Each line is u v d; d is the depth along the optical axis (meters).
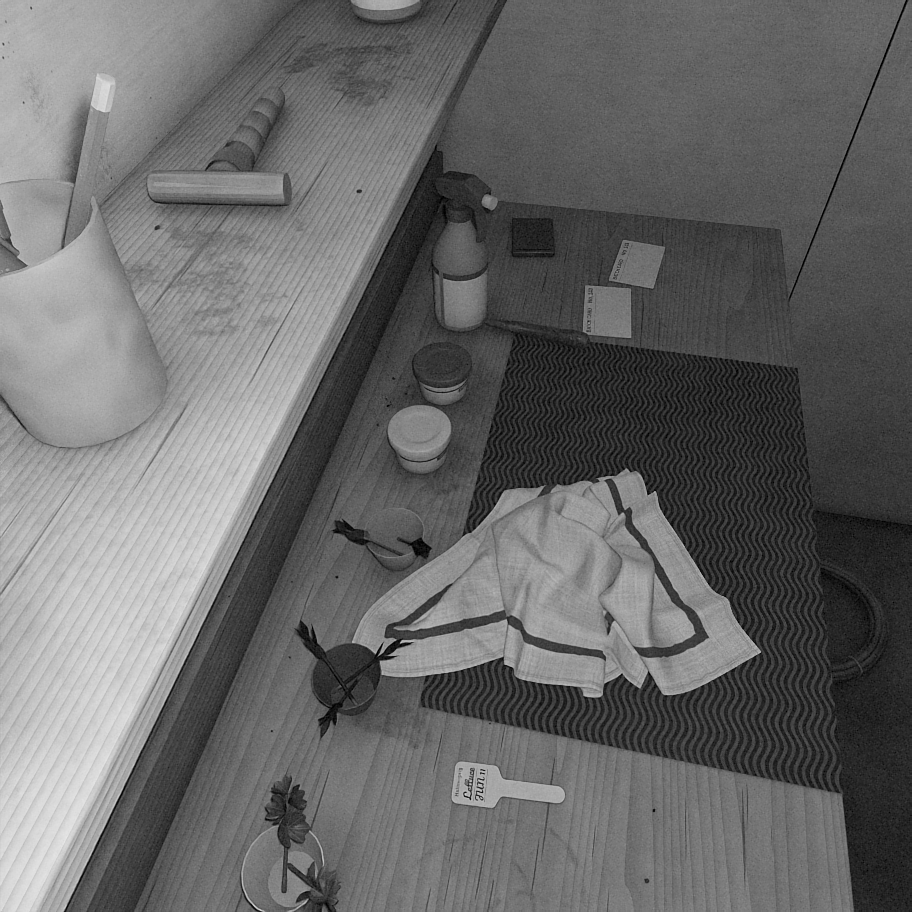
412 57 0.645
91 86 0.493
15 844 0.241
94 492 0.337
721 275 1.251
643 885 0.666
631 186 1.404
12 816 0.247
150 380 0.358
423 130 0.557
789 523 0.916
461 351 1.052
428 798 0.719
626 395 1.067
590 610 0.793
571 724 0.760
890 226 1.352
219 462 0.347
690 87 1.248
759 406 1.048
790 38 1.160
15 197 0.328
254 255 0.456
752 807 0.707
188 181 0.474
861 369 1.603
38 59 0.446
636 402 1.058
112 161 0.526
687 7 1.159
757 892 0.660
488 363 1.121
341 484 0.975
